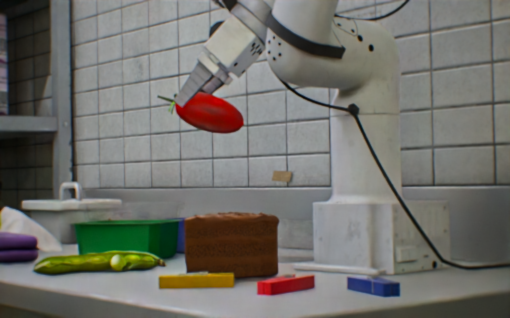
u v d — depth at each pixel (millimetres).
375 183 1105
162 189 1752
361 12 1393
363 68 1099
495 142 1207
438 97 1280
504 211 1157
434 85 1285
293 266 1140
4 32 2086
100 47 1996
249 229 1051
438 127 1280
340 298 863
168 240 1322
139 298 893
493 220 1169
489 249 1174
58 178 2059
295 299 863
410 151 1319
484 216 1180
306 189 1440
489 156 1214
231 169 1641
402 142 1331
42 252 1502
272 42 1067
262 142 1575
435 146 1284
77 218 1678
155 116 1830
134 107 1891
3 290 1097
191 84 1221
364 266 1066
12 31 2337
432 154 1288
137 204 1820
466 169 1243
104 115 1984
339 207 1092
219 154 1668
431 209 1100
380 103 1110
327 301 845
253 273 1052
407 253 1062
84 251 1310
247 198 1553
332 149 1136
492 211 1171
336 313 779
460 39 1250
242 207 1564
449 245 1122
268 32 1077
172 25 1783
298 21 1034
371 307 804
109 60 1967
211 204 1632
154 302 862
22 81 2294
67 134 2070
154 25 1832
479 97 1226
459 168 1252
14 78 2329
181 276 965
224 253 1040
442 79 1274
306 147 1489
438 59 1279
